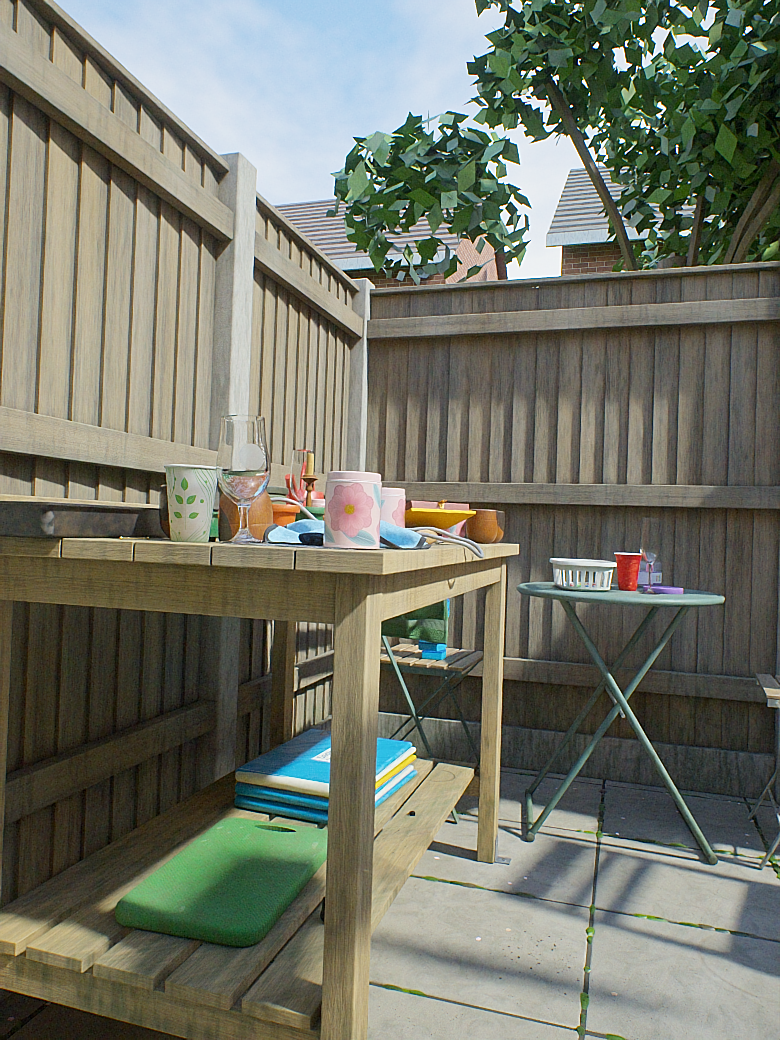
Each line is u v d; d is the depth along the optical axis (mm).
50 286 1423
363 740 947
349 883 946
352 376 2967
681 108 6663
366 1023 988
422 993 1403
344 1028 942
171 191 1718
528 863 1978
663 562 2653
